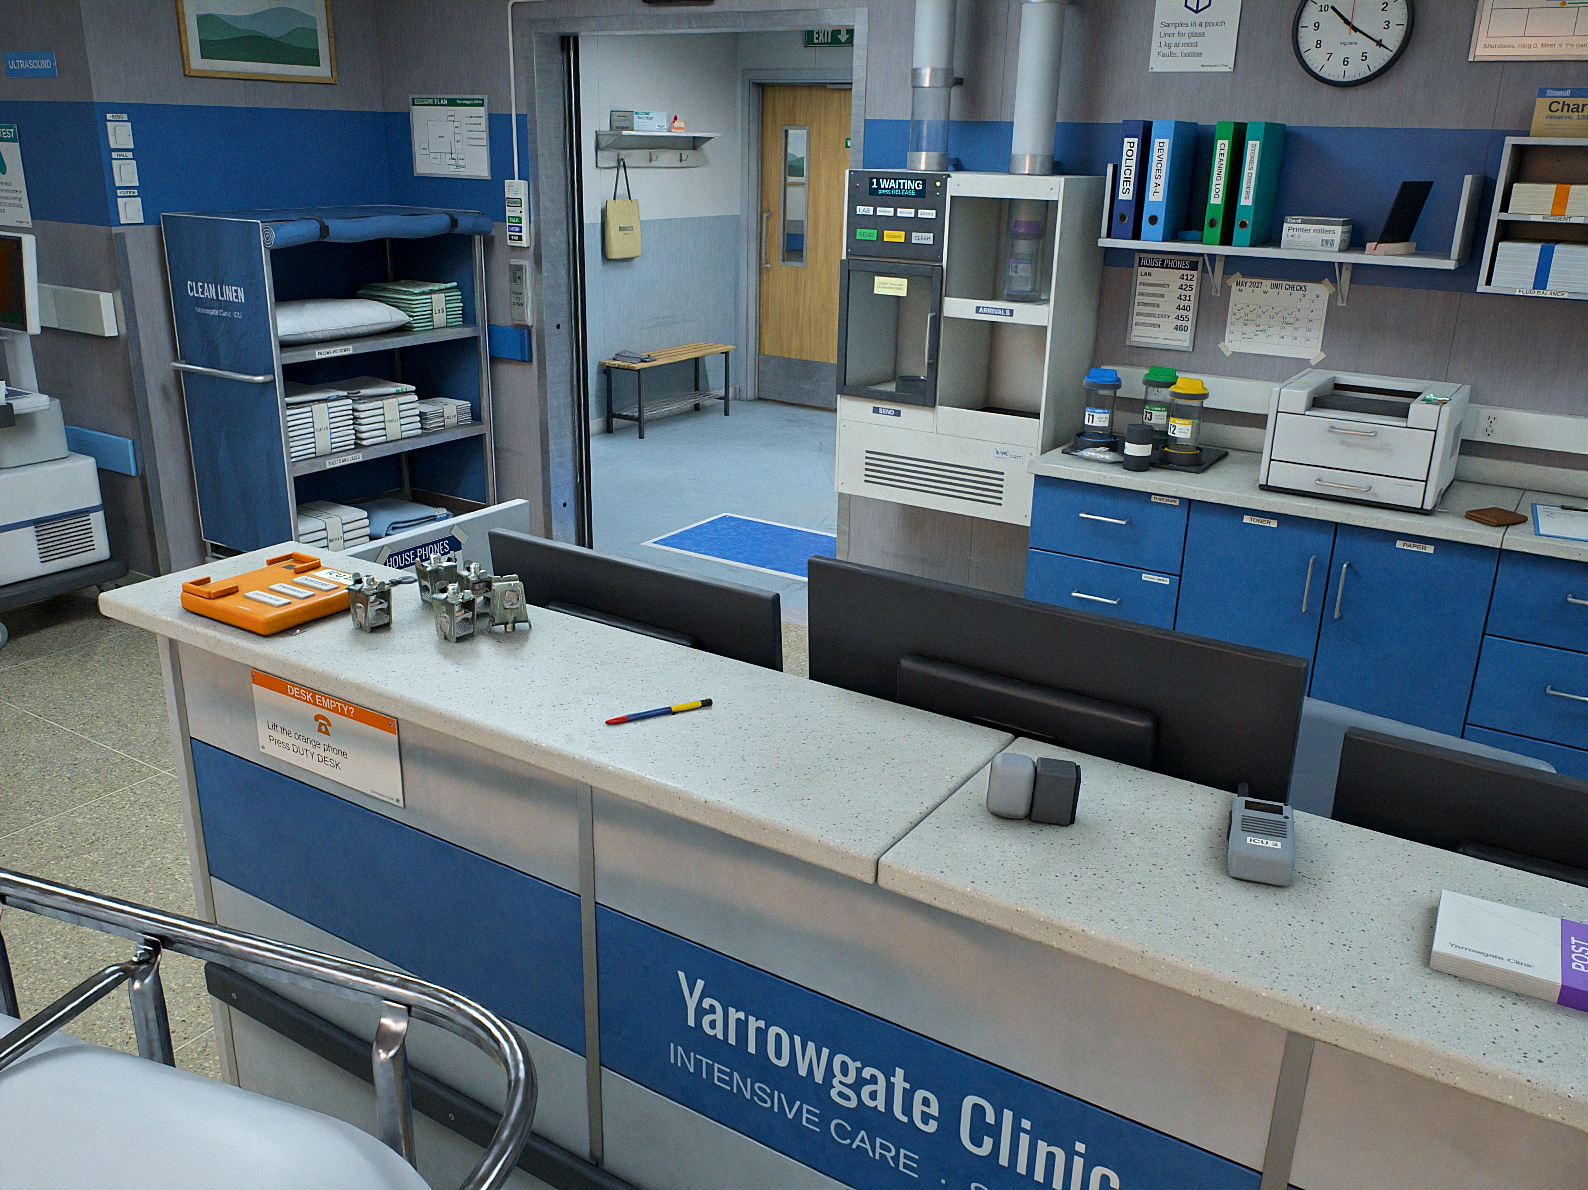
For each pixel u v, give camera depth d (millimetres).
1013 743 1509
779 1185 1564
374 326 4961
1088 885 1222
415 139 5402
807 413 8842
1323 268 3680
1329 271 3674
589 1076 1702
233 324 4601
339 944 1943
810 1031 1469
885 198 3929
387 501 5550
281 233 4392
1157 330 3971
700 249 8586
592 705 1581
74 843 3372
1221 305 3856
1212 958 1117
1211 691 1455
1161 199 3591
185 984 2831
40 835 3406
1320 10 3493
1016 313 3803
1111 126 3889
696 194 8438
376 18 5341
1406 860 1278
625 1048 1651
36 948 2941
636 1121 1678
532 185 5132
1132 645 1488
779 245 8831
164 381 4877
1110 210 3702
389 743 1740
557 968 1681
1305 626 3451
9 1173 787
